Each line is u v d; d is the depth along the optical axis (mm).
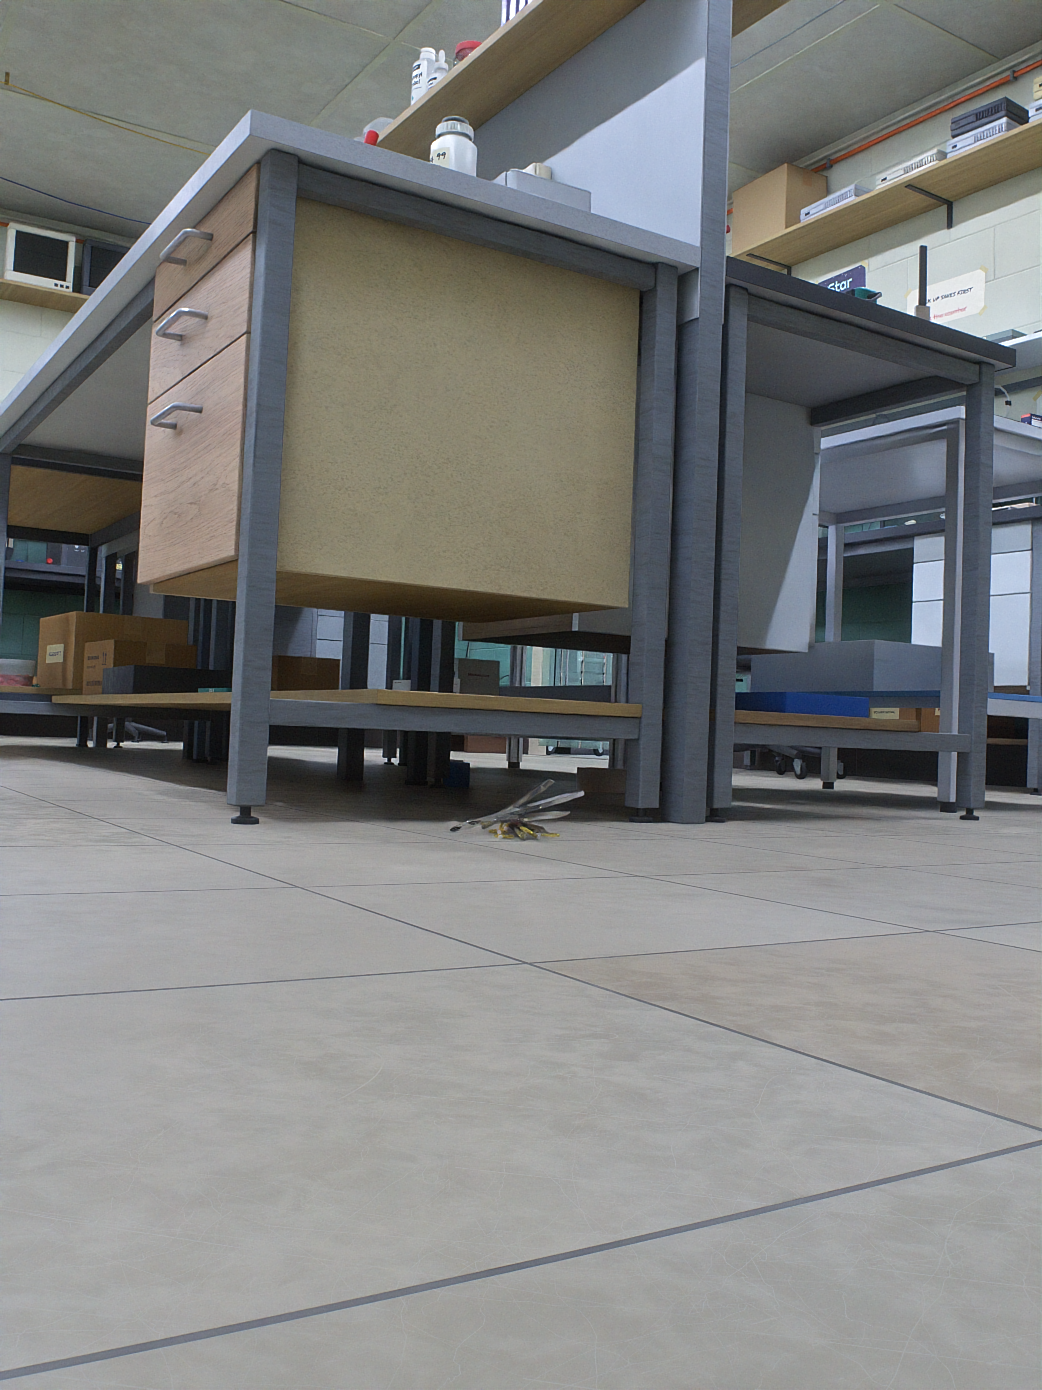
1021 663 3465
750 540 2335
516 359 1626
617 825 1620
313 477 1474
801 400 2374
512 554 1621
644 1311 245
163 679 2531
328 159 1435
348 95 4865
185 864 980
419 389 1550
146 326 2077
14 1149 320
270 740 6823
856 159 5005
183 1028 457
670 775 1725
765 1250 277
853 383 2245
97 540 4432
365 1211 291
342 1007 504
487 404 1602
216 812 1553
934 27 4200
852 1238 285
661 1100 392
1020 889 1037
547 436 1651
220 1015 481
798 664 2761
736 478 1778
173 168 5570
